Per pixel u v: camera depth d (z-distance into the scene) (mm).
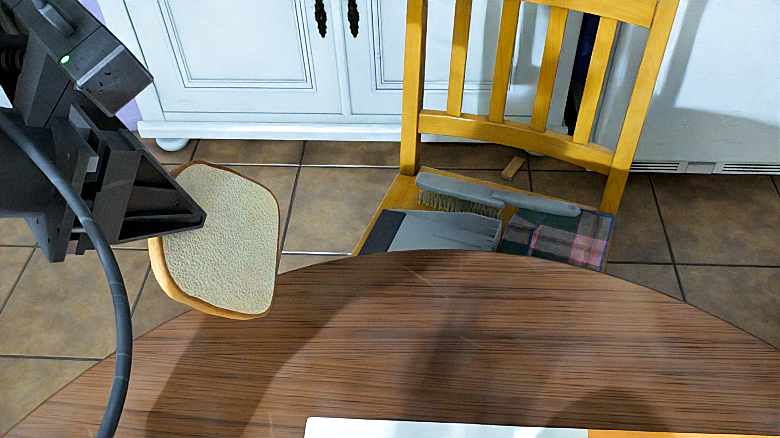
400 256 749
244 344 679
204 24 1698
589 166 1135
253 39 1721
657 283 1632
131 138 388
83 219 297
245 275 499
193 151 2029
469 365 653
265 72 1794
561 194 1846
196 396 642
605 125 1708
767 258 1671
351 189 1890
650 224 1760
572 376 641
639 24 963
